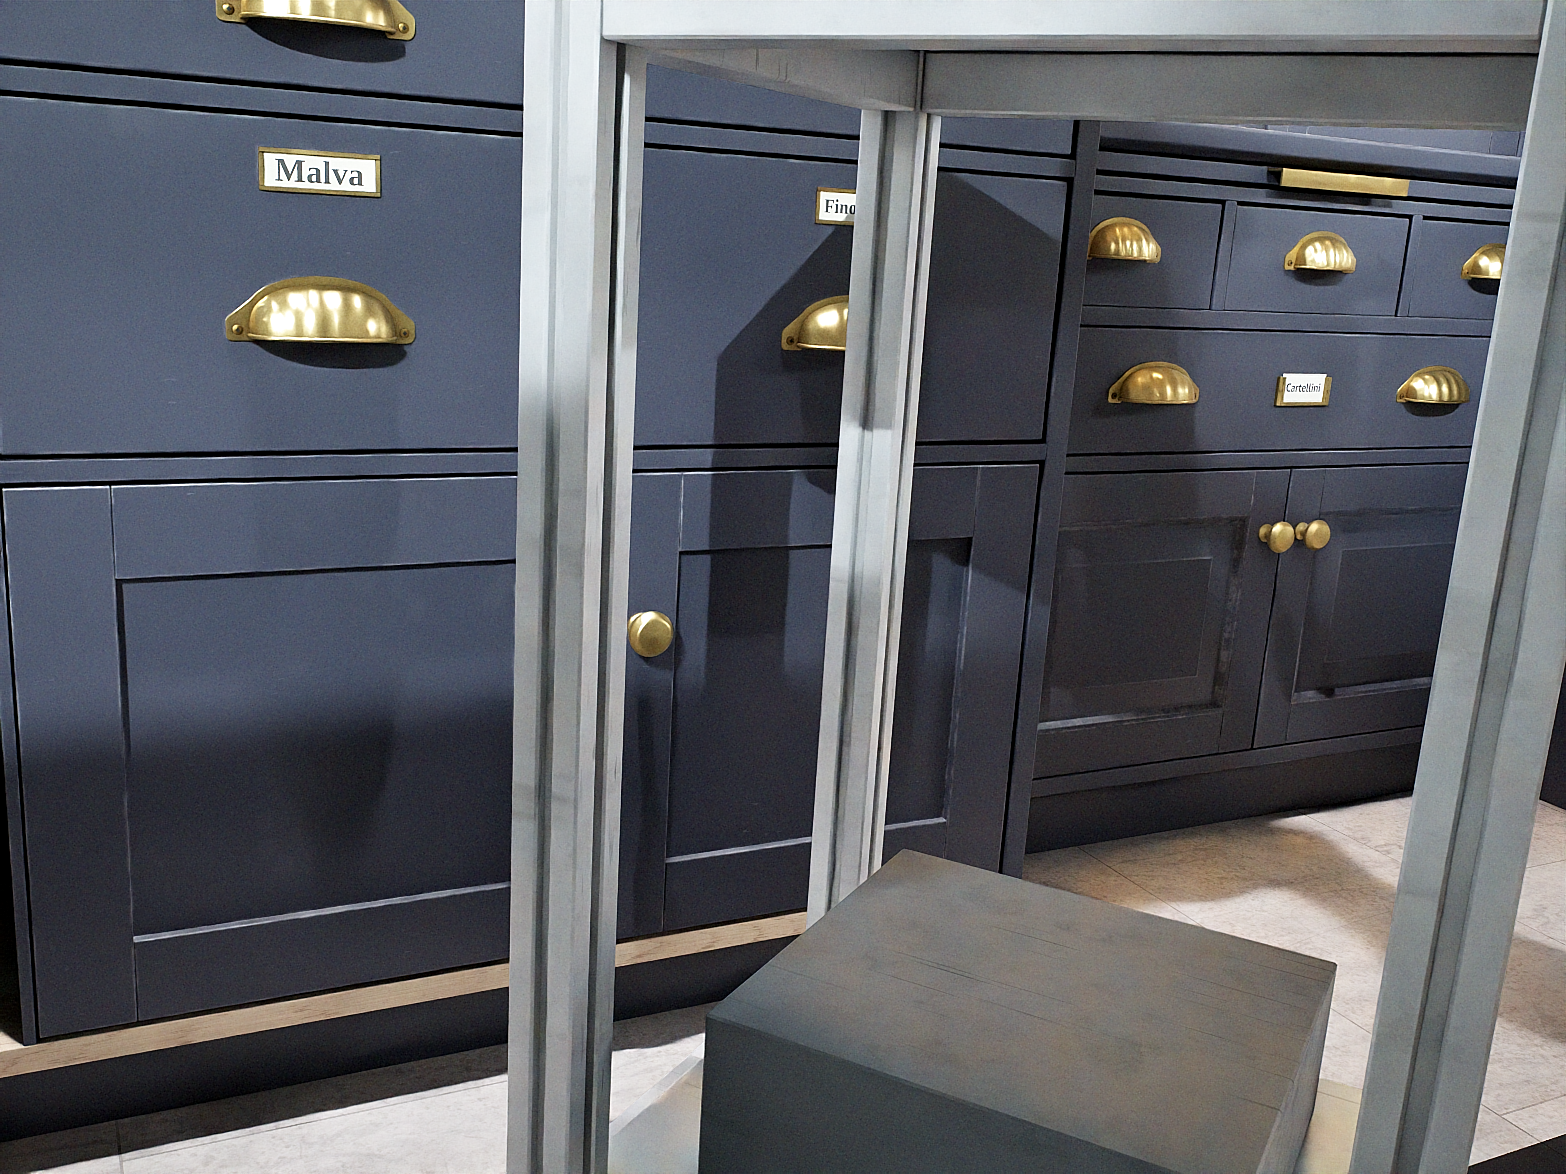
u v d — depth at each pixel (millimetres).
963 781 1289
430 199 973
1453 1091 551
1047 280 1203
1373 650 1768
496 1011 1196
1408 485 1725
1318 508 1669
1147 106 876
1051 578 1279
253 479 976
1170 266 1498
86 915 985
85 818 969
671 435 1089
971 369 1191
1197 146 1456
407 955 1095
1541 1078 1250
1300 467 1653
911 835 1278
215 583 978
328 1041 1138
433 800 1083
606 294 675
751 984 823
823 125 1084
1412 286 1655
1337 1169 859
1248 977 865
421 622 1047
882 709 1059
